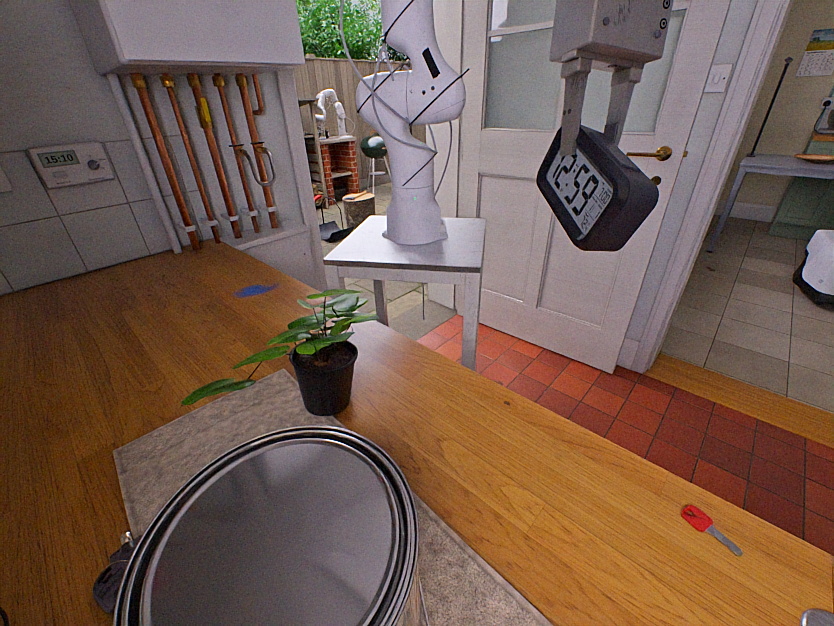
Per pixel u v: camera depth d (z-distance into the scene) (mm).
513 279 2025
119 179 939
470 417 471
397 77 782
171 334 672
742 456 1406
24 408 513
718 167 1331
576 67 316
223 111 1014
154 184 957
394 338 634
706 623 277
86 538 351
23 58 754
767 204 3819
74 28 793
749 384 1745
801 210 3262
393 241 965
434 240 958
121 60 682
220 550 191
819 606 281
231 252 1043
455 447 431
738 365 1873
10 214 815
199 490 220
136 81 849
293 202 1322
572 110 334
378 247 936
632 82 339
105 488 399
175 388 541
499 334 2205
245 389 527
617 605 290
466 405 490
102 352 629
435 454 424
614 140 355
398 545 190
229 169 1128
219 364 588
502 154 1761
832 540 1125
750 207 3912
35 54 765
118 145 914
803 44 3222
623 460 406
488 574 310
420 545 333
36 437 466
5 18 718
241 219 1207
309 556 187
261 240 1144
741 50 1172
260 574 180
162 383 552
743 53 1171
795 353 1937
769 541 325
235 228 1136
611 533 339
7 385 559
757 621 276
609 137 359
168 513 208
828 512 1201
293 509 209
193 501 215
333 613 165
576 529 344
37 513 375
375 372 556
